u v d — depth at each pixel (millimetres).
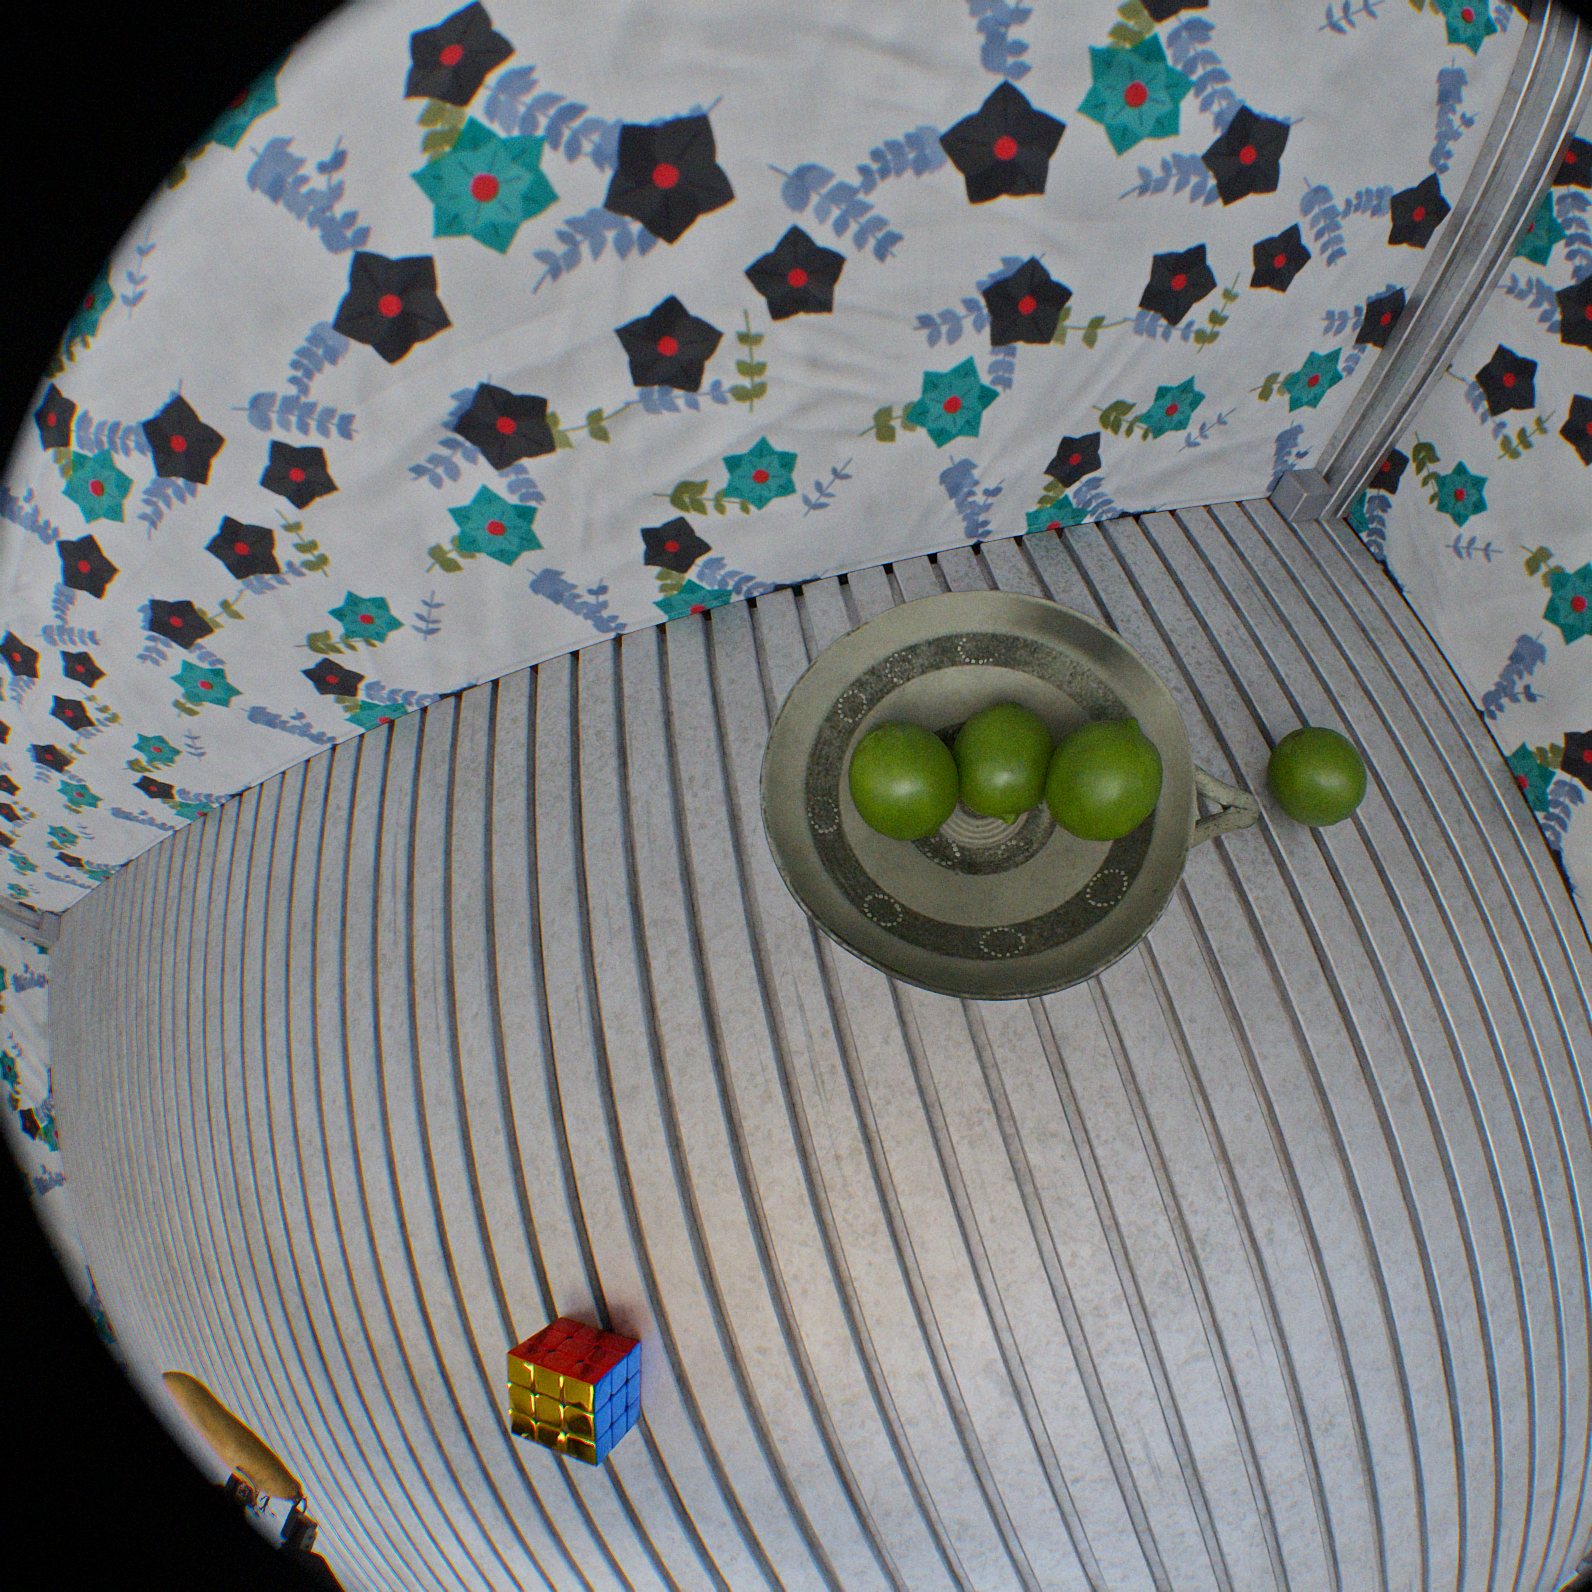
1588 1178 269
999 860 345
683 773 379
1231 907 350
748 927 343
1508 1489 171
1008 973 282
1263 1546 192
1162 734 331
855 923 292
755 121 161
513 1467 202
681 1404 237
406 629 330
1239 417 394
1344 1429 224
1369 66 141
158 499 146
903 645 360
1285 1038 320
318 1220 249
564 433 266
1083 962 278
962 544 454
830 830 323
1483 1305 248
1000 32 142
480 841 359
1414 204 225
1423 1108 300
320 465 205
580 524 323
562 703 400
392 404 203
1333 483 450
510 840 360
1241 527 475
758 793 375
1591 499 258
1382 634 435
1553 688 336
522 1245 265
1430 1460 202
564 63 106
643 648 418
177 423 126
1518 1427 198
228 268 89
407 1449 189
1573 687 318
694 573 395
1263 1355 250
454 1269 260
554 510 306
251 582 231
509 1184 279
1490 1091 301
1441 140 176
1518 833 370
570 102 123
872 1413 241
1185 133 195
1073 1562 199
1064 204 229
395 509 254
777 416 306
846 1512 214
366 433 207
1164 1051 318
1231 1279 269
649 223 187
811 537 401
